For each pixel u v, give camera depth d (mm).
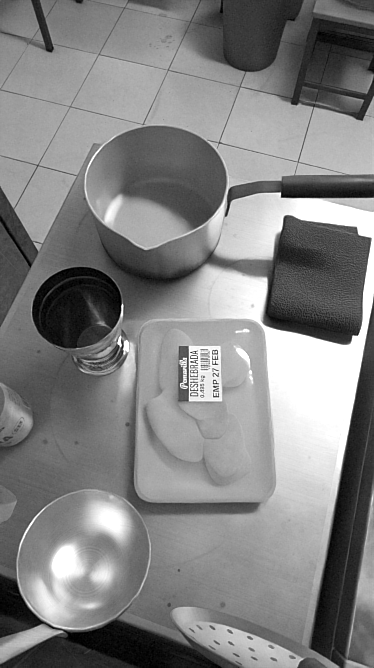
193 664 544
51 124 1837
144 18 2069
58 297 456
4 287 1168
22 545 288
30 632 222
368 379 553
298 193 483
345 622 413
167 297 554
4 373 519
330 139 1805
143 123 1841
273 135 1814
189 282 562
